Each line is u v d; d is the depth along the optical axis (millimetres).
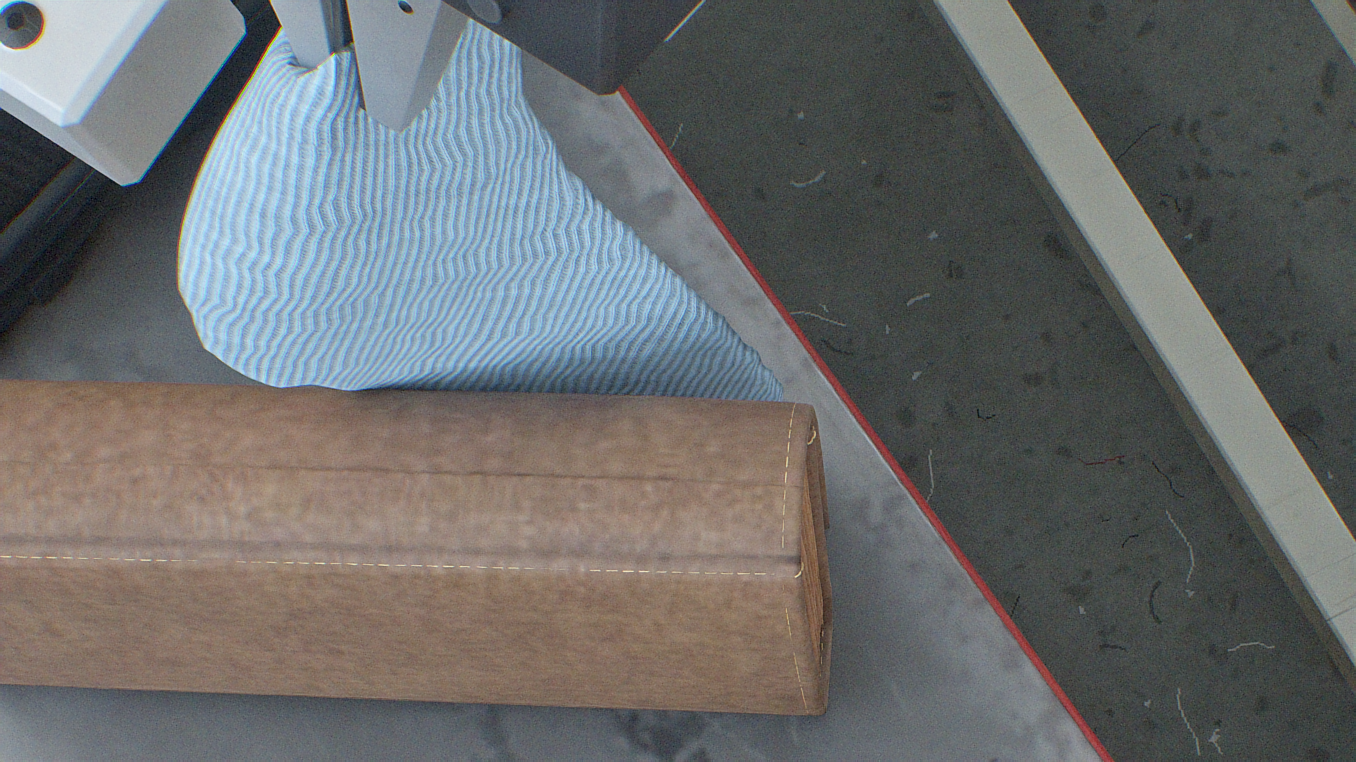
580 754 736
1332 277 1588
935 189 1610
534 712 740
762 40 1640
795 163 1617
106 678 724
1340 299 1584
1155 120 1618
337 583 653
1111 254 1371
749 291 771
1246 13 1636
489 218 609
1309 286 1587
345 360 632
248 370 621
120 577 654
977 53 1404
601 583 649
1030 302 1589
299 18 538
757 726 737
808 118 1625
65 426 654
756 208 1610
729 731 737
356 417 654
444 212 598
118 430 653
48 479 649
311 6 531
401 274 608
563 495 644
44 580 657
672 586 649
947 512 1556
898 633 743
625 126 786
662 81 1634
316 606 665
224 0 397
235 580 653
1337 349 1576
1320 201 1601
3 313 761
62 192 748
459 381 671
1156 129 1616
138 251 780
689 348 685
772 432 649
